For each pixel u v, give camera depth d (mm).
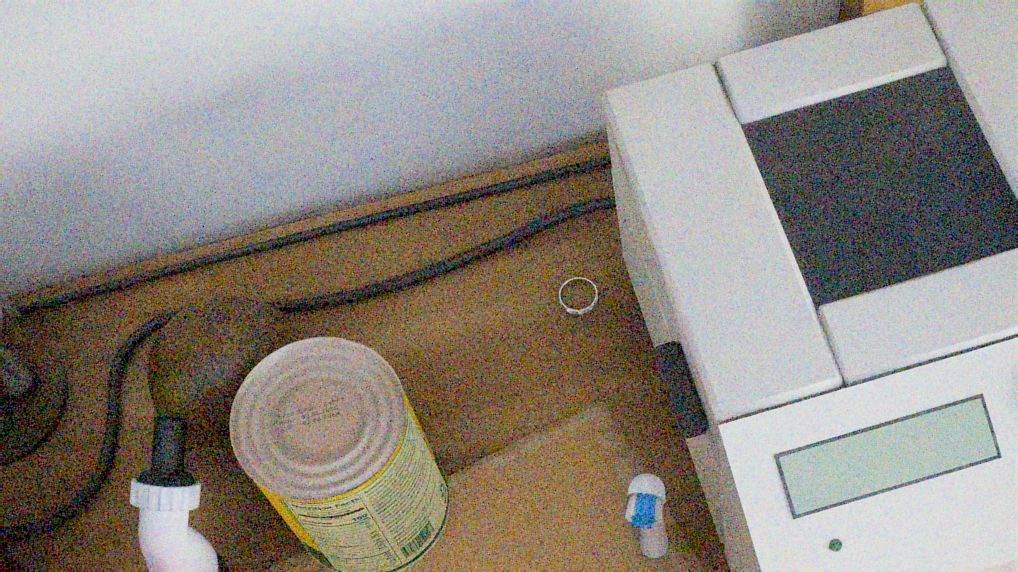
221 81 741
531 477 734
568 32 766
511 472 736
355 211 817
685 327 599
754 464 577
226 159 795
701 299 601
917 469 576
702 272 607
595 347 762
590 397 750
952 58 640
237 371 682
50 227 812
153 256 856
